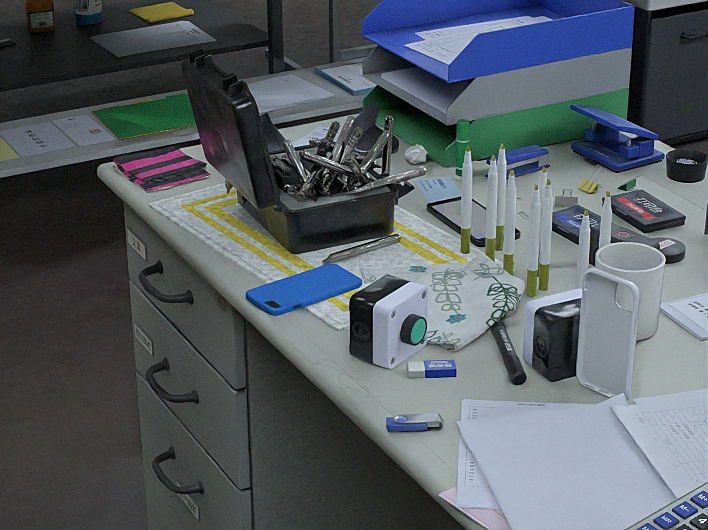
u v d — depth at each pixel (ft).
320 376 5.988
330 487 7.568
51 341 11.300
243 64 16.761
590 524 5.061
